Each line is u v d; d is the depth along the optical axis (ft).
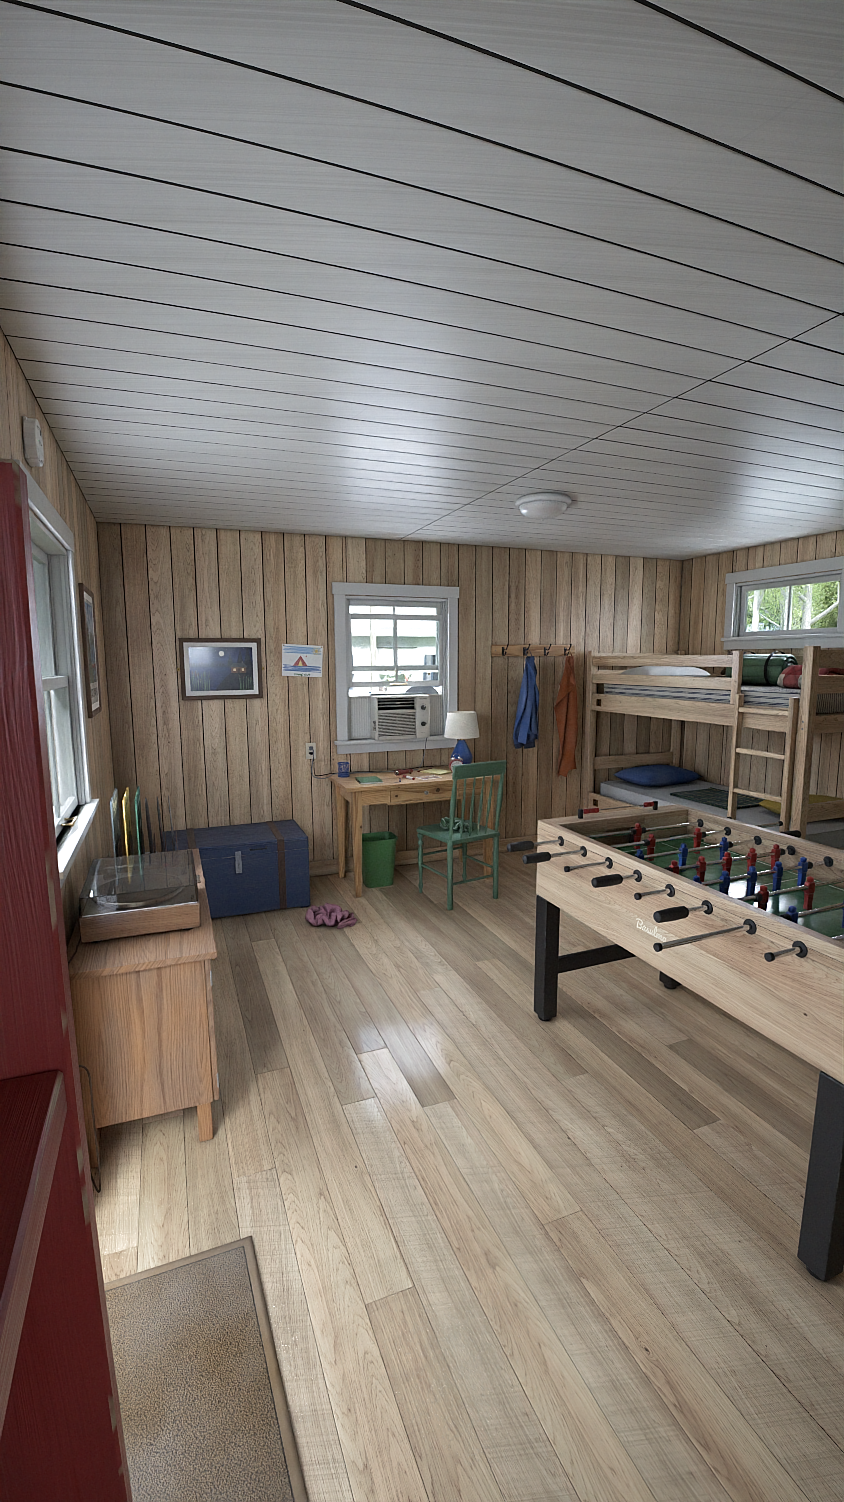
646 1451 3.949
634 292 4.796
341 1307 4.940
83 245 4.170
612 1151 6.559
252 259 4.374
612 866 7.339
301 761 14.740
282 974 10.410
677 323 5.244
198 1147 6.642
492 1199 5.977
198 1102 6.623
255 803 14.474
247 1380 4.380
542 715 16.956
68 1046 0.857
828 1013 4.915
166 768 13.675
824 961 4.929
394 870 15.592
